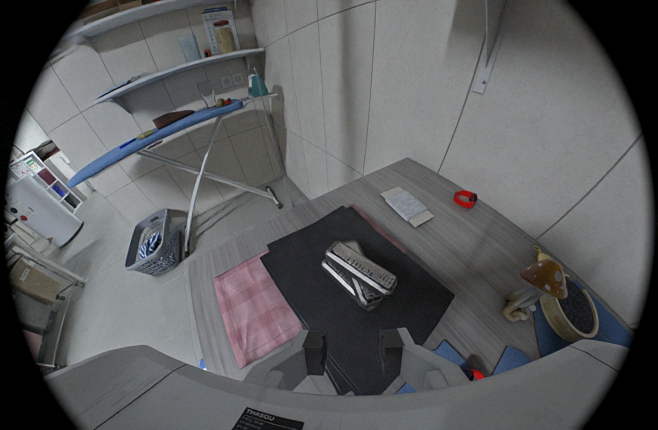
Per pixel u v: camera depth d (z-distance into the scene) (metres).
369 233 0.257
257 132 1.375
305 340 0.073
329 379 0.143
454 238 0.276
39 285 0.494
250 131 1.332
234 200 1.602
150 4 0.359
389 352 0.064
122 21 0.351
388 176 0.410
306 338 0.075
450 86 0.282
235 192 1.614
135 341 0.698
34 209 0.809
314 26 0.466
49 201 1.008
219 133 1.185
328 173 0.990
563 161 0.169
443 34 0.225
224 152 1.308
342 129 0.684
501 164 0.274
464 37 0.201
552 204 0.209
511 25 0.132
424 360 0.051
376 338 0.162
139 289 0.949
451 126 0.331
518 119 0.208
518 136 0.221
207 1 0.531
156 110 0.799
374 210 0.332
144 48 0.533
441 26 0.217
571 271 0.194
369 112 0.519
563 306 0.140
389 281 0.168
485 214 0.312
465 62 0.229
